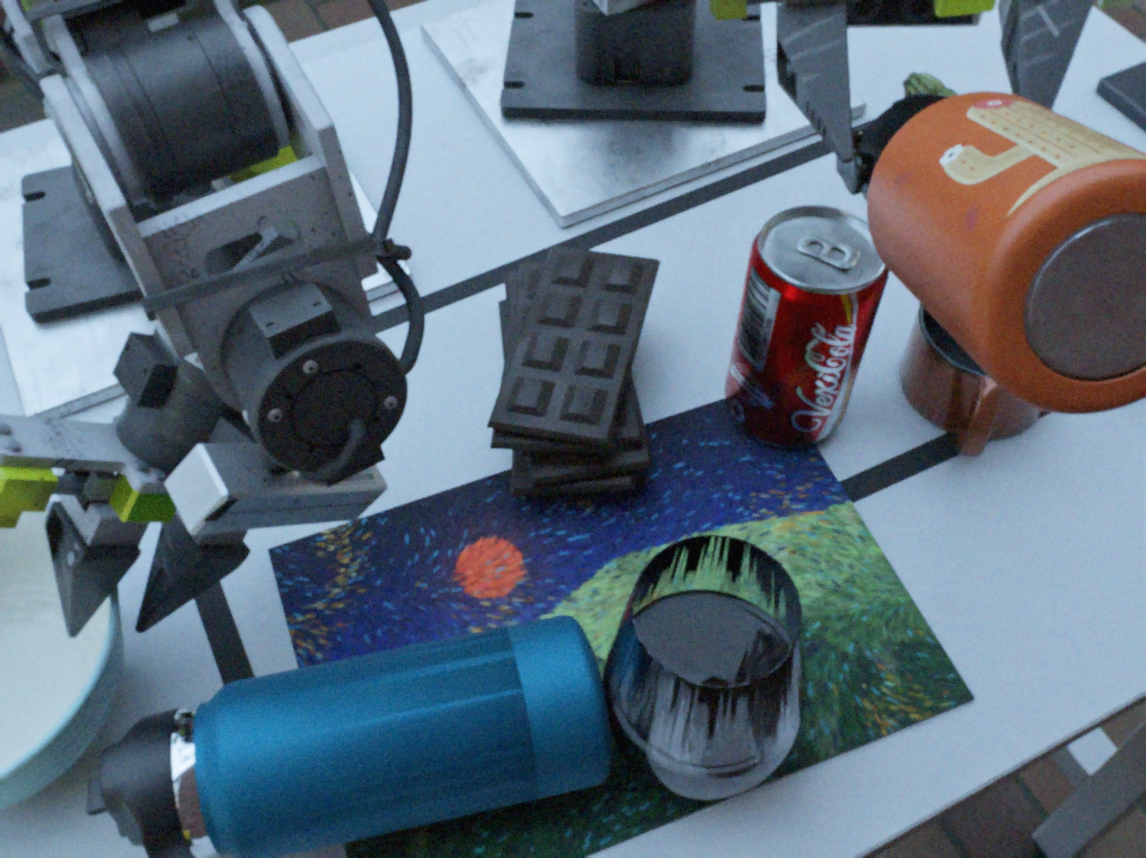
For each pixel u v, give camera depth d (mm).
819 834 498
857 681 536
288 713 446
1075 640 548
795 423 593
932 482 603
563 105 765
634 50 752
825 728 523
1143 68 783
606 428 564
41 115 2178
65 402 639
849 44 827
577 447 569
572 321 608
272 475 432
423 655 469
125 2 389
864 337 559
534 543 585
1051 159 307
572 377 585
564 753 455
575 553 581
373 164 764
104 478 453
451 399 645
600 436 561
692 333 669
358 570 578
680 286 691
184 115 385
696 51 796
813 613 557
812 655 544
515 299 635
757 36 804
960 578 570
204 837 442
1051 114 348
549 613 561
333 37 854
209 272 437
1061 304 305
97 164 369
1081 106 779
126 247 373
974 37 828
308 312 382
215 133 392
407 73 496
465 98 803
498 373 655
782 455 613
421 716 448
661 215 728
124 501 453
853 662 542
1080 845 1227
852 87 798
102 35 388
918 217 350
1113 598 561
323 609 566
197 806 438
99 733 534
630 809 504
